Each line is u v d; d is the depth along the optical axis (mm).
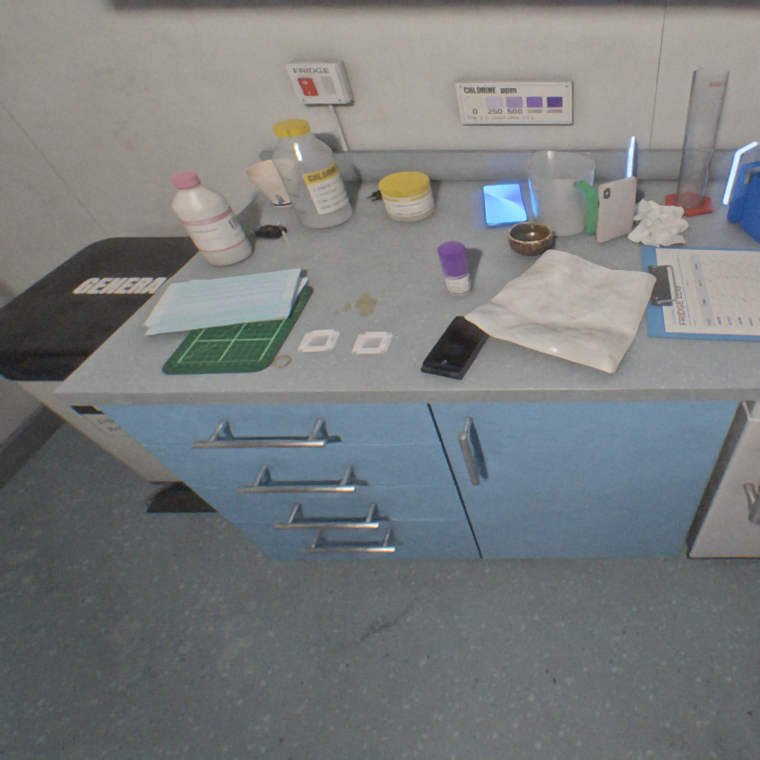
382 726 955
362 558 1105
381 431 747
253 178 956
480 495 897
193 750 929
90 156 1091
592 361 659
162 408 701
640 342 711
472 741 938
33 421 1422
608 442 775
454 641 1065
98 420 1062
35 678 1014
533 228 903
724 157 1085
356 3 892
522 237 903
